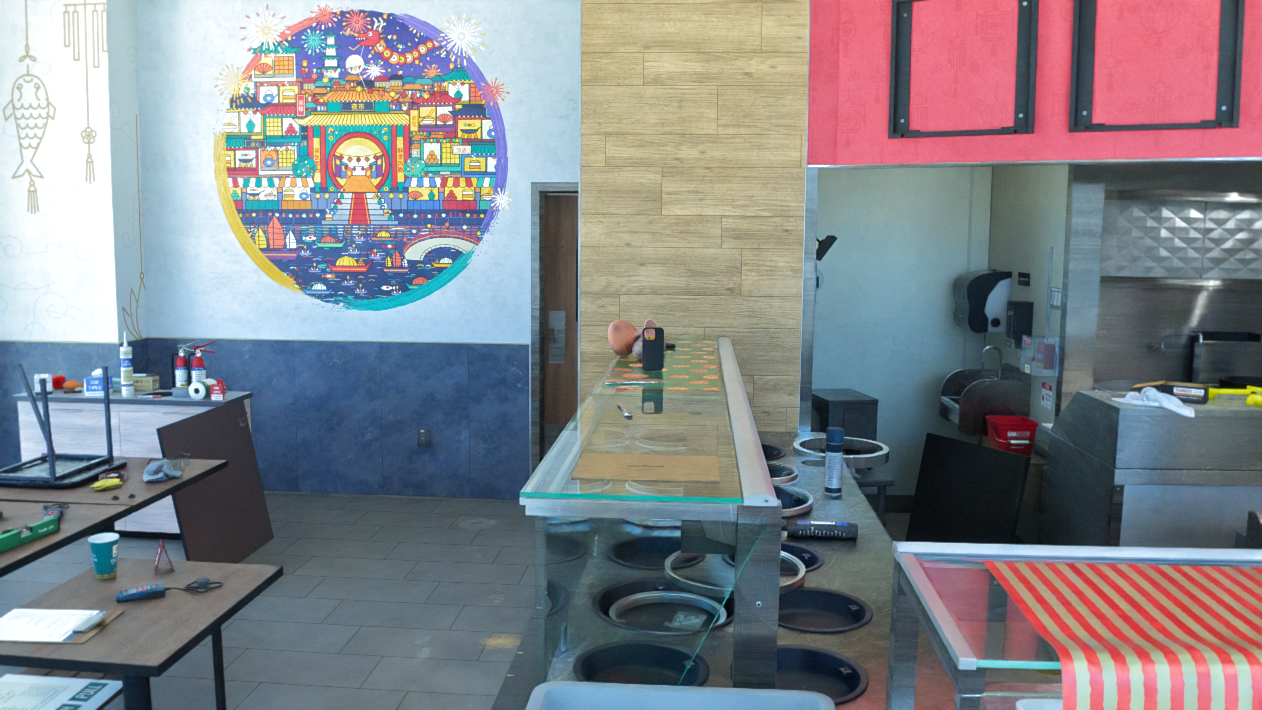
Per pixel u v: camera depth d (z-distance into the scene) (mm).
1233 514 3755
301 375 6613
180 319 6643
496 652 4170
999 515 4835
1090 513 3989
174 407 5448
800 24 4449
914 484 6332
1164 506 3772
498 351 6496
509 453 6571
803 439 4388
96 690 2780
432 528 5929
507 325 6484
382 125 6390
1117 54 3815
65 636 2515
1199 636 1188
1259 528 3076
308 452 6673
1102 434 3888
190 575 3012
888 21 4296
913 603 1420
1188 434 3722
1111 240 6341
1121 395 4034
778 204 4550
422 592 4862
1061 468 4330
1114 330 6283
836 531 2994
